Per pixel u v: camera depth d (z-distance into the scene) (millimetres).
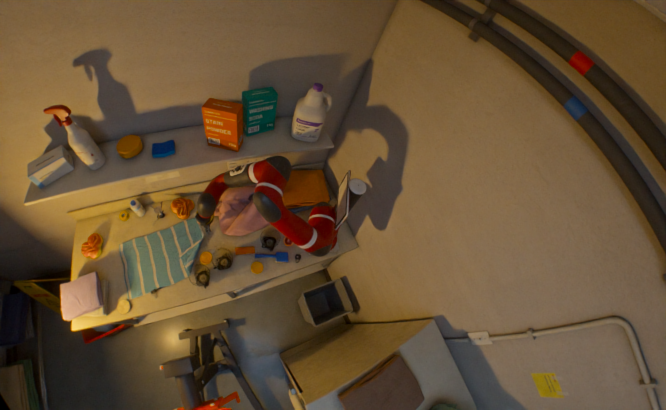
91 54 385
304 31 729
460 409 640
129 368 1033
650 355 189
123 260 854
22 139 373
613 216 308
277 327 1717
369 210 1280
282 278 1788
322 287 1703
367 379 615
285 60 814
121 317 714
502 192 592
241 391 1299
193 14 489
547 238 475
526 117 475
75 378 764
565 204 420
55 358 748
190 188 1175
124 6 350
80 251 755
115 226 922
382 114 1015
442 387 688
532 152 483
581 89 325
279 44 737
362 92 1104
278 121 1057
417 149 879
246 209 1197
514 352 570
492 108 561
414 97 824
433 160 819
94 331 967
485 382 680
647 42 163
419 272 1000
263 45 711
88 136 492
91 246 773
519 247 559
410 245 1028
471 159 672
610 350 285
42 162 415
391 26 807
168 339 1305
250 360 1475
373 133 1106
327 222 1020
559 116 393
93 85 459
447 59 644
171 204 1111
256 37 669
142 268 885
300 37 747
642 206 226
